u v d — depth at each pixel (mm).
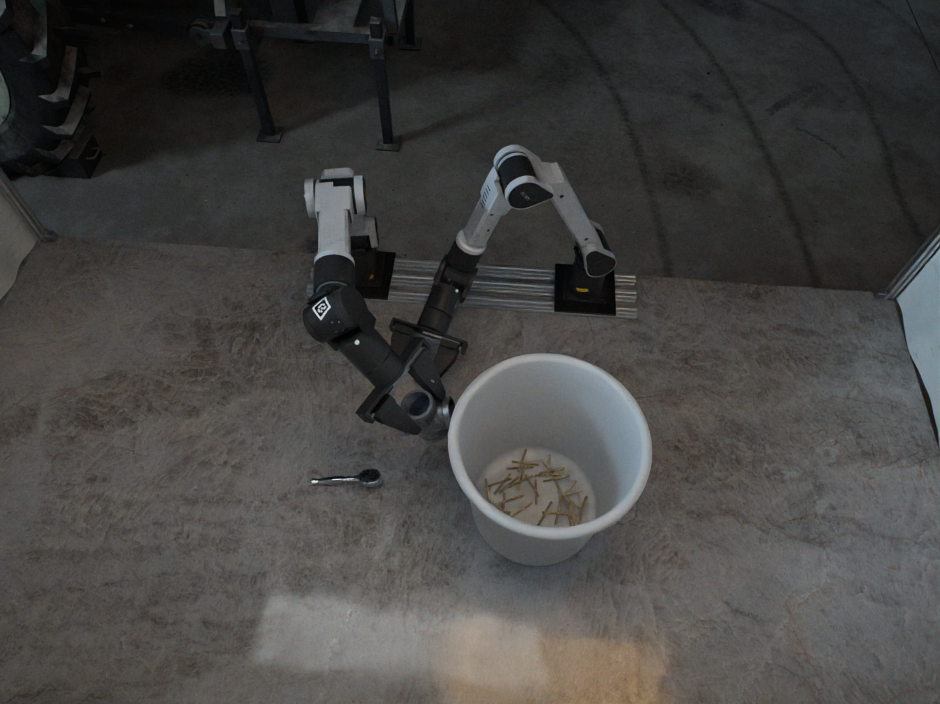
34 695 1076
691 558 1212
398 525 1233
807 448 1331
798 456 1321
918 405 1387
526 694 1091
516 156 1163
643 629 1147
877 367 1434
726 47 3415
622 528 1238
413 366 1035
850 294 1536
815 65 3351
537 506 1251
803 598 1179
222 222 2726
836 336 1474
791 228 2771
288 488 1266
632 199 2840
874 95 3236
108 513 1234
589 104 3159
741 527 1244
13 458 1287
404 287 1521
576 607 1164
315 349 1429
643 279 1547
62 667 1098
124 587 1166
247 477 1276
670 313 1498
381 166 2914
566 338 1457
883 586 1193
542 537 948
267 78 3212
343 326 942
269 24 2627
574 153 2981
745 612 1165
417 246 2680
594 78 3262
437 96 3167
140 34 3374
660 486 1283
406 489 1270
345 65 3276
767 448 1329
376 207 2786
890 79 3304
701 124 3100
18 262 1528
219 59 3281
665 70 3306
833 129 3100
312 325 948
